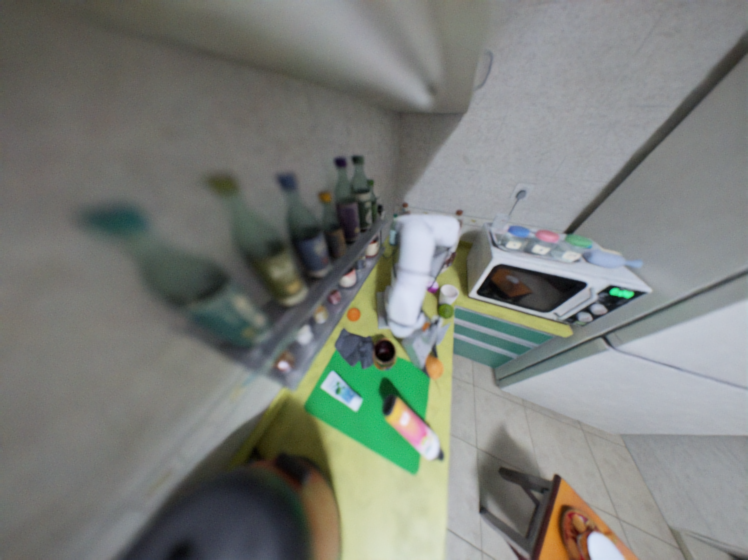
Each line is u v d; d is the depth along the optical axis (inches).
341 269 17.90
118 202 6.58
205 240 9.41
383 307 29.60
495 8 4.43
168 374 9.38
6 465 5.84
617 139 25.81
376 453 16.61
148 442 9.32
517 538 22.18
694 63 20.17
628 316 21.31
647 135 24.61
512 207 36.73
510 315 29.72
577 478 33.52
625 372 23.82
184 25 5.58
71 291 6.14
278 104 11.20
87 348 6.75
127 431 8.43
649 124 23.96
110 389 7.57
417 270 13.80
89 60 5.44
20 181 4.98
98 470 7.86
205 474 13.08
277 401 18.33
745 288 14.18
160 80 6.76
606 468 34.60
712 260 16.19
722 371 18.61
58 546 7.33
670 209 20.10
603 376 25.96
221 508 8.57
